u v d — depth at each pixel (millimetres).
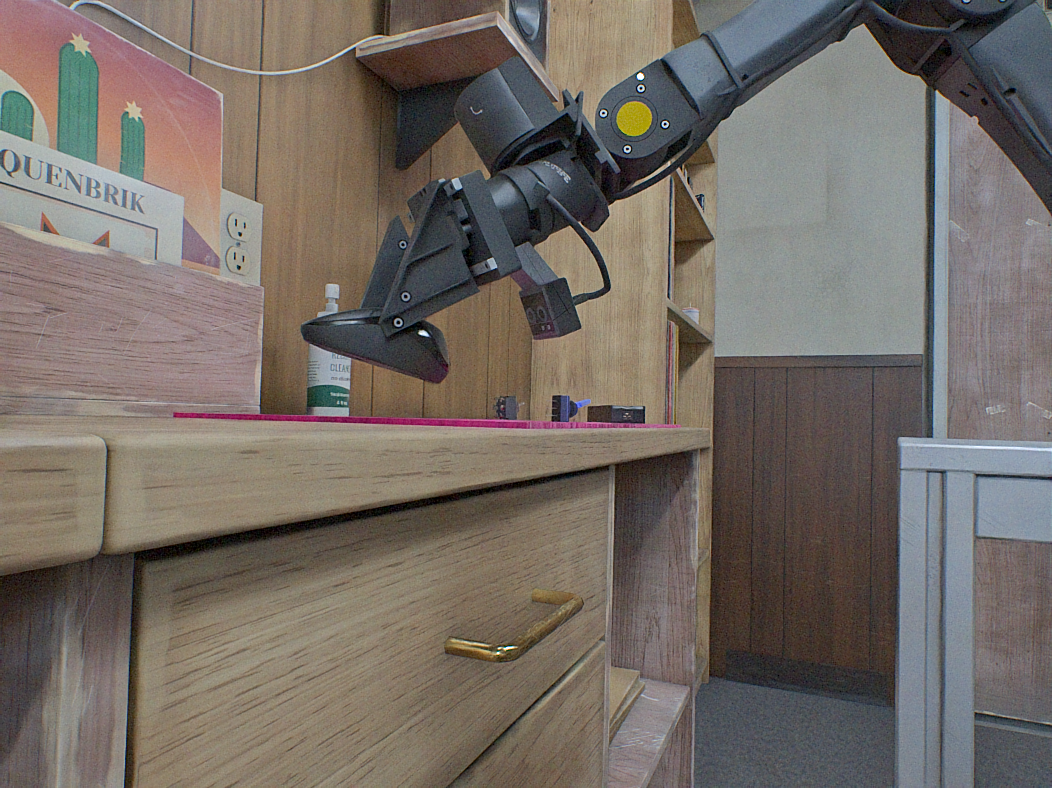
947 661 399
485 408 1444
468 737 358
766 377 2253
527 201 487
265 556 224
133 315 539
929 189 2171
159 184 611
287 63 898
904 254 2107
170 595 192
